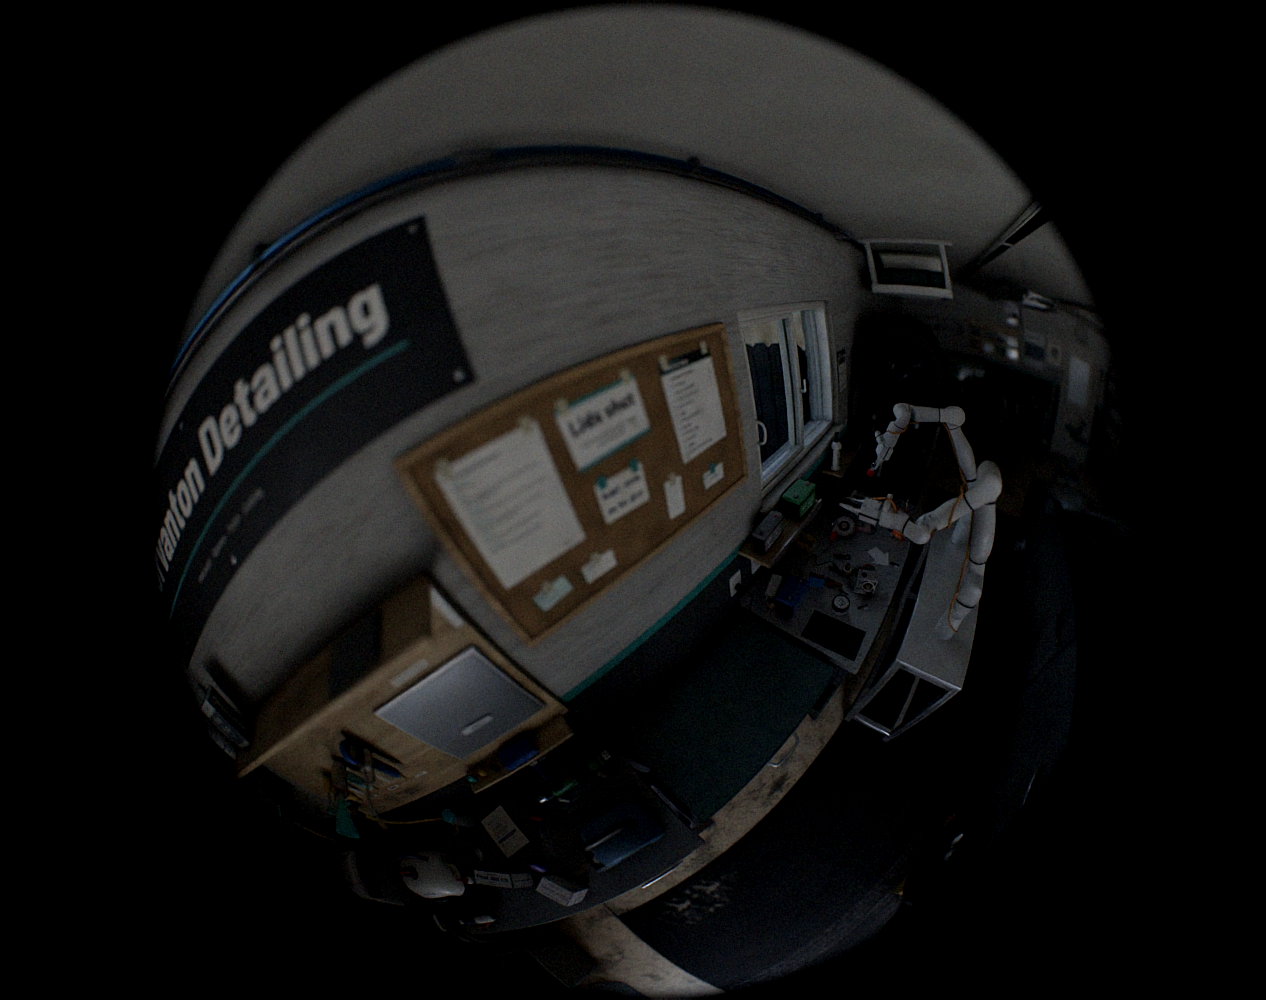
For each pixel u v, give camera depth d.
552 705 0.735
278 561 0.248
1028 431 1.965
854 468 2.040
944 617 0.705
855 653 0.882
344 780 0.246
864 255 1.533
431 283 0.329
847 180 0.429
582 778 0.702
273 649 0.221
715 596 1.124
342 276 0.214
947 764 0.590
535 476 0.552
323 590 0.324
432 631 0.343
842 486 1.718
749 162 0.429
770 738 0.754
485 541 0.520
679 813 0.965
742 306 0.784
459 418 0.444
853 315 1.450
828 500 1.658
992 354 2.120
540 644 0.677
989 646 0.955
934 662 0.664
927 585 0.929
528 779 0.767
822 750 1.129
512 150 0.228
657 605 0.913
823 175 0.438
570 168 0.364
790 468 1.301
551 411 0.536
